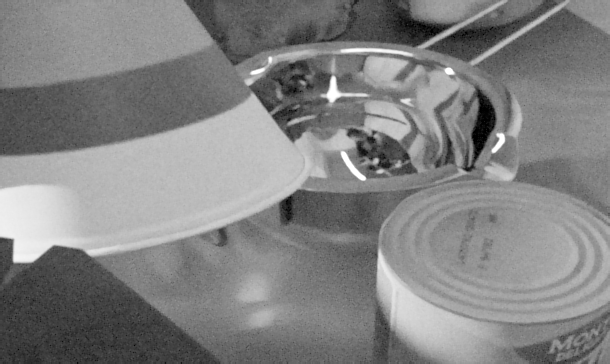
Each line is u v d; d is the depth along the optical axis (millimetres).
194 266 403
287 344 358
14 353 80
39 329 86
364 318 372
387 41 618
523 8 594
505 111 378
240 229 427
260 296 384
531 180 462
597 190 452
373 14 661
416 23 645
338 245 368
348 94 453
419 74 432
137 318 95
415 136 450
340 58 439
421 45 442
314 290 388
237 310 377
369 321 370
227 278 395
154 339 89
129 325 92
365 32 632
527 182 461
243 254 410
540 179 463
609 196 447
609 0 683
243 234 423
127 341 87
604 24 642
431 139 444
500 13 591
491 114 387
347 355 353
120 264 405
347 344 358
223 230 325
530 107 531
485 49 604
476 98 405
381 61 437
